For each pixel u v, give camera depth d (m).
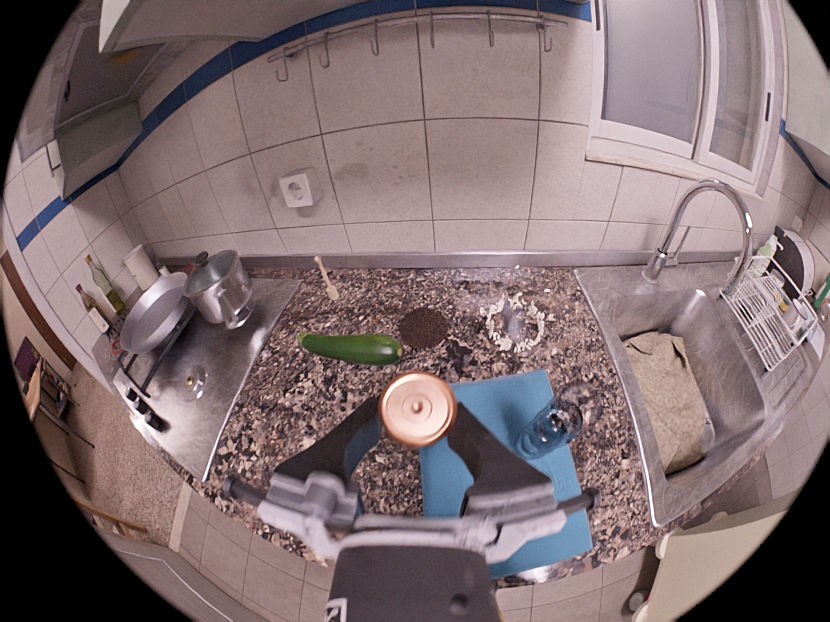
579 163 0.401
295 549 0.120
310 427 0.277
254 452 0.227
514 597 0.259
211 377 0.314
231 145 0.411
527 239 0.515
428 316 0.428
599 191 0.428
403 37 0.298
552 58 0.295
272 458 0.226
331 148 0.423
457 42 0.300
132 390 0.209
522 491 0.072
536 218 0.483
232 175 0.457
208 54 0.266
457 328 0.422
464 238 0.527
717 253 0.447
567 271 0.515
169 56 0.213
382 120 0.389
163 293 0.454
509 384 0.323
